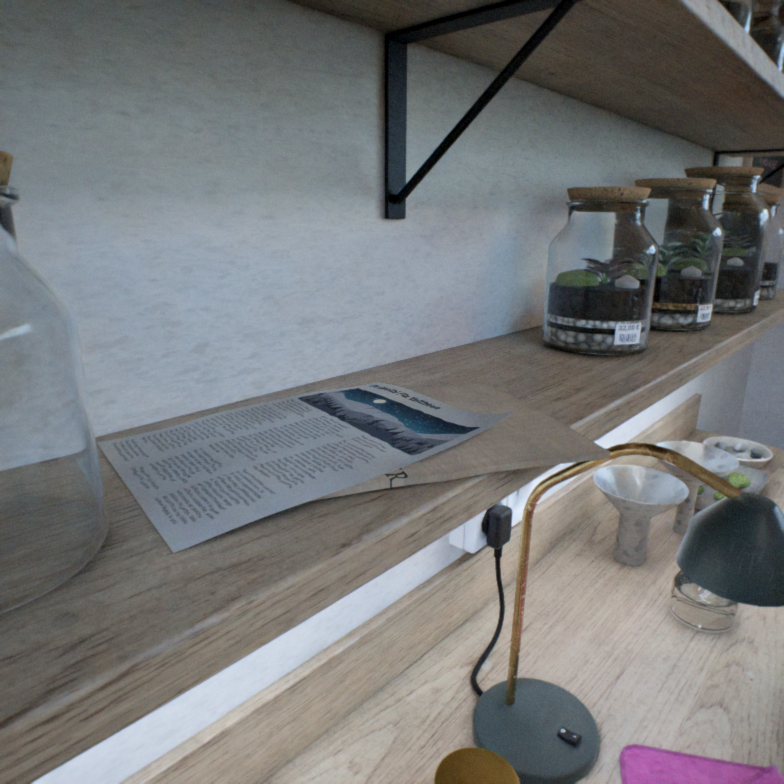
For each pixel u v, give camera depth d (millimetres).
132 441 342
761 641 682
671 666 646
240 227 399
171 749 440
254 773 496
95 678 164
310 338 466
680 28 424
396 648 620
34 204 303
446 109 529
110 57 315
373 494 280
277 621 212
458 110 542
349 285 486
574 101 696
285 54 396
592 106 732
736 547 362
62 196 313
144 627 186
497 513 656
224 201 386
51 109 299
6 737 146
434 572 679
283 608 213
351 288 488
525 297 703
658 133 910
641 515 800
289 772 518
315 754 537
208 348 400
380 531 248
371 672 595
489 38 463
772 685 614
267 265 422
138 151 338
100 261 335
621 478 879
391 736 558
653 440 1158
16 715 150
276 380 450
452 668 647
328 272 466
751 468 1105
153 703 179
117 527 247
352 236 477
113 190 332
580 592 781
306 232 442
